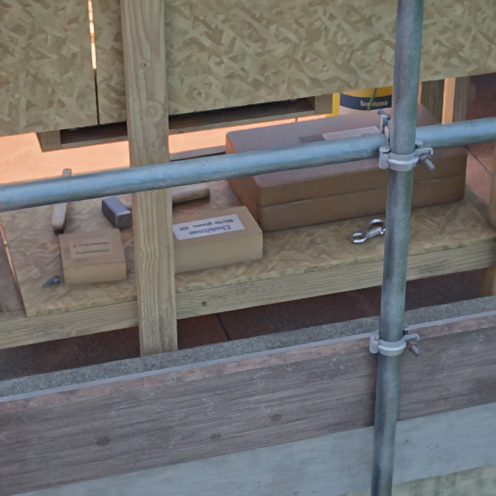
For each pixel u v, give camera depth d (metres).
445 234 3.226
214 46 2.736
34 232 3.239
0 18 2.583
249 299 3.112
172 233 2.878
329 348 2.949
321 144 2.685
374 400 3.036
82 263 3.034
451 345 3.016
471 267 3.246
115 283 3.057
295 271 3.108
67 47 2.650
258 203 3.193
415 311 3.127
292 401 2.972
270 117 2.929
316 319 3.366
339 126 3.408
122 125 2.893
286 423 2.999
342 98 3.715
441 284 3.491
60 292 3.027
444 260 3.212
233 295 3.094
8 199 2.537
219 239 3.078
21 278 3.075
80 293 3.024
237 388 2.910
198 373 2.876
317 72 2.832
